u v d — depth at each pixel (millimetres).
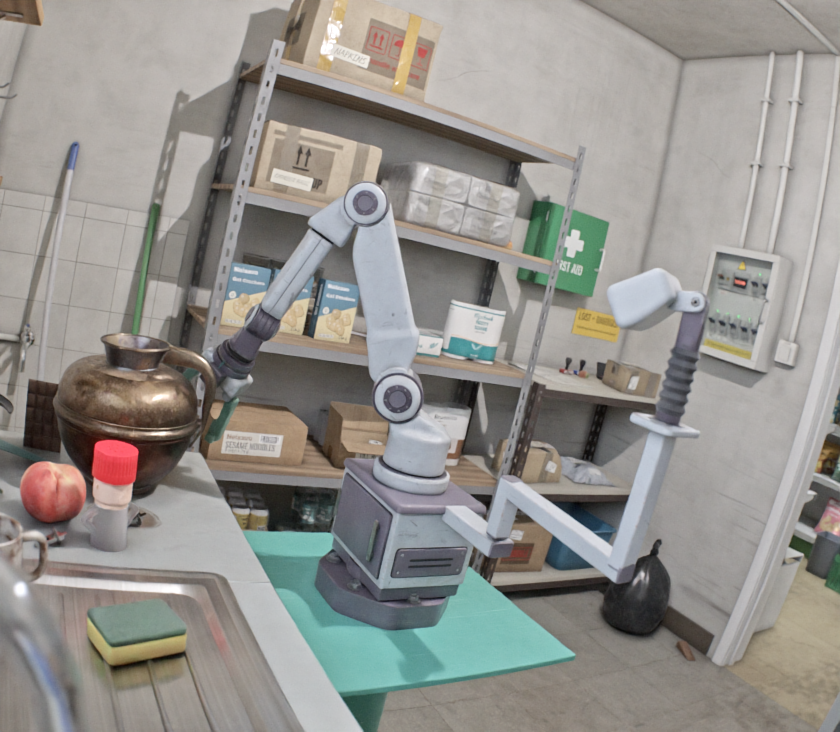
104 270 2207
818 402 2386
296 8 2113
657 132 3174
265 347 2100
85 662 602
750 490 2613
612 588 2802
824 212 2425
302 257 1055
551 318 3126
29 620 191
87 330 2226
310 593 1123
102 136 2098
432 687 2118
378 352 1085
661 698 2257
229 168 2332
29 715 495
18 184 2001
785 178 2566
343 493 1178
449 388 2964
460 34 2594
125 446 845
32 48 1899
